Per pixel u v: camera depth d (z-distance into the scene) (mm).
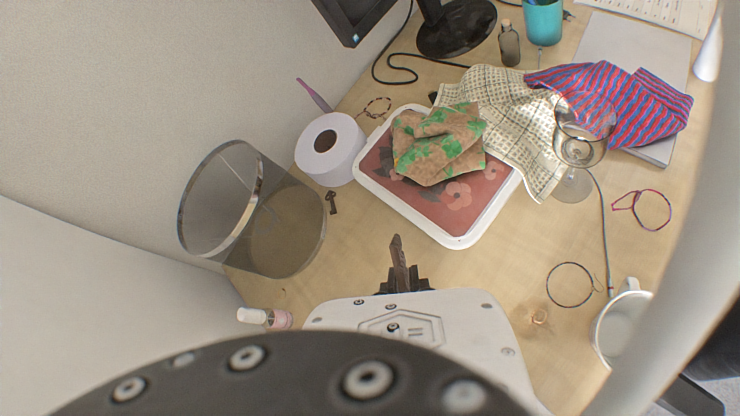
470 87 522
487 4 615
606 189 380
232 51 502
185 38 433
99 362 251
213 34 463
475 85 517
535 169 429
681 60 352
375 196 566
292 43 576
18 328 194
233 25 479
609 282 330
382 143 551
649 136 338
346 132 580
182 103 484
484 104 511
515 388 81
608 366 229
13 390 144
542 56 512
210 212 626
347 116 597
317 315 150
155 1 369
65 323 254
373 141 561
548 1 455
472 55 591
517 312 381
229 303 601
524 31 553
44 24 269
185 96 482
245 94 563
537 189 423
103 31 337
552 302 364
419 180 460
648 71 378
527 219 424
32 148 326
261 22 511
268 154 667
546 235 402
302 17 561
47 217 364
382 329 129
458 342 109
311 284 555
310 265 573
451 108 473
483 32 588
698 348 325
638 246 330
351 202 586
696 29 359
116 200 467
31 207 353
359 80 718
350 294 511
